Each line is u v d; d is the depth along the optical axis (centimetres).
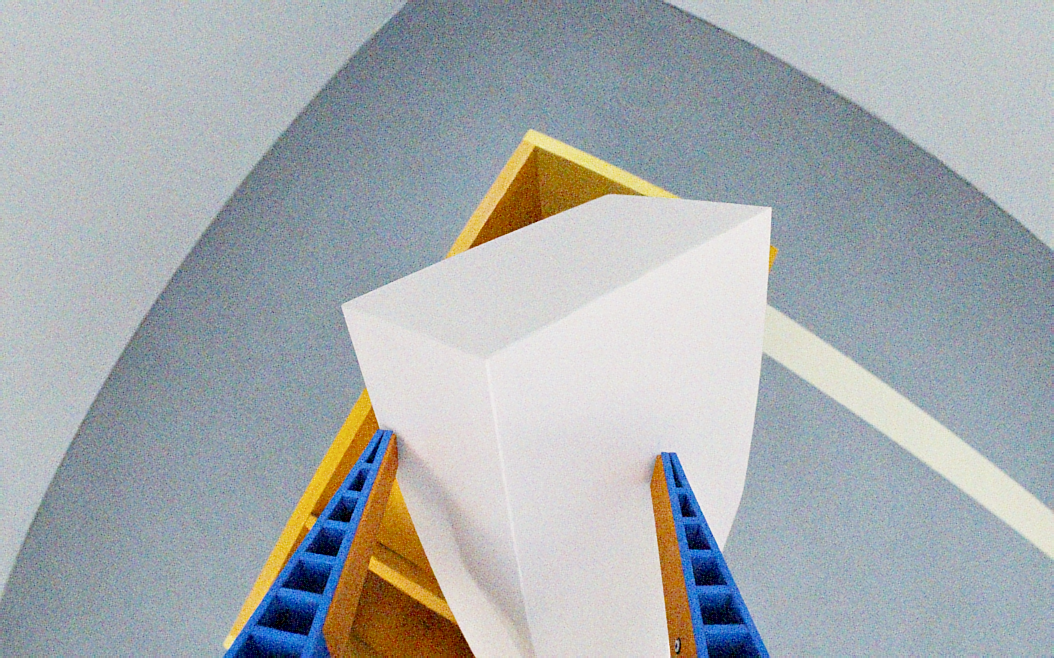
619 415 14.8
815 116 57.2
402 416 15.6
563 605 16.2
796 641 44.7
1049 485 45.8
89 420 52.8
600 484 15.2
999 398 48.6
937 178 54.9
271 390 52.6
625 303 13.6
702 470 18.9
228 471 50.9
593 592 17.0
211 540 49.3
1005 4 34.8
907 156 55.6
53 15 29.2
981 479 46.8
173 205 51.4
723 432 19.0
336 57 59.9
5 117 30.1
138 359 54.2
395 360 14.6
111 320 50.9
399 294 15.8
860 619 44.7
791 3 51.5
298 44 53.8
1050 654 41.1
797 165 55.7
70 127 36.2
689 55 59.7
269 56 51.4
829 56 54.3
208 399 52.7
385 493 15.2
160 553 49.1
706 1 58.2
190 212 54.0
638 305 13.9
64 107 34.6
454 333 12.8
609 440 14.8
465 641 39.8
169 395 53.0
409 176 57.3
